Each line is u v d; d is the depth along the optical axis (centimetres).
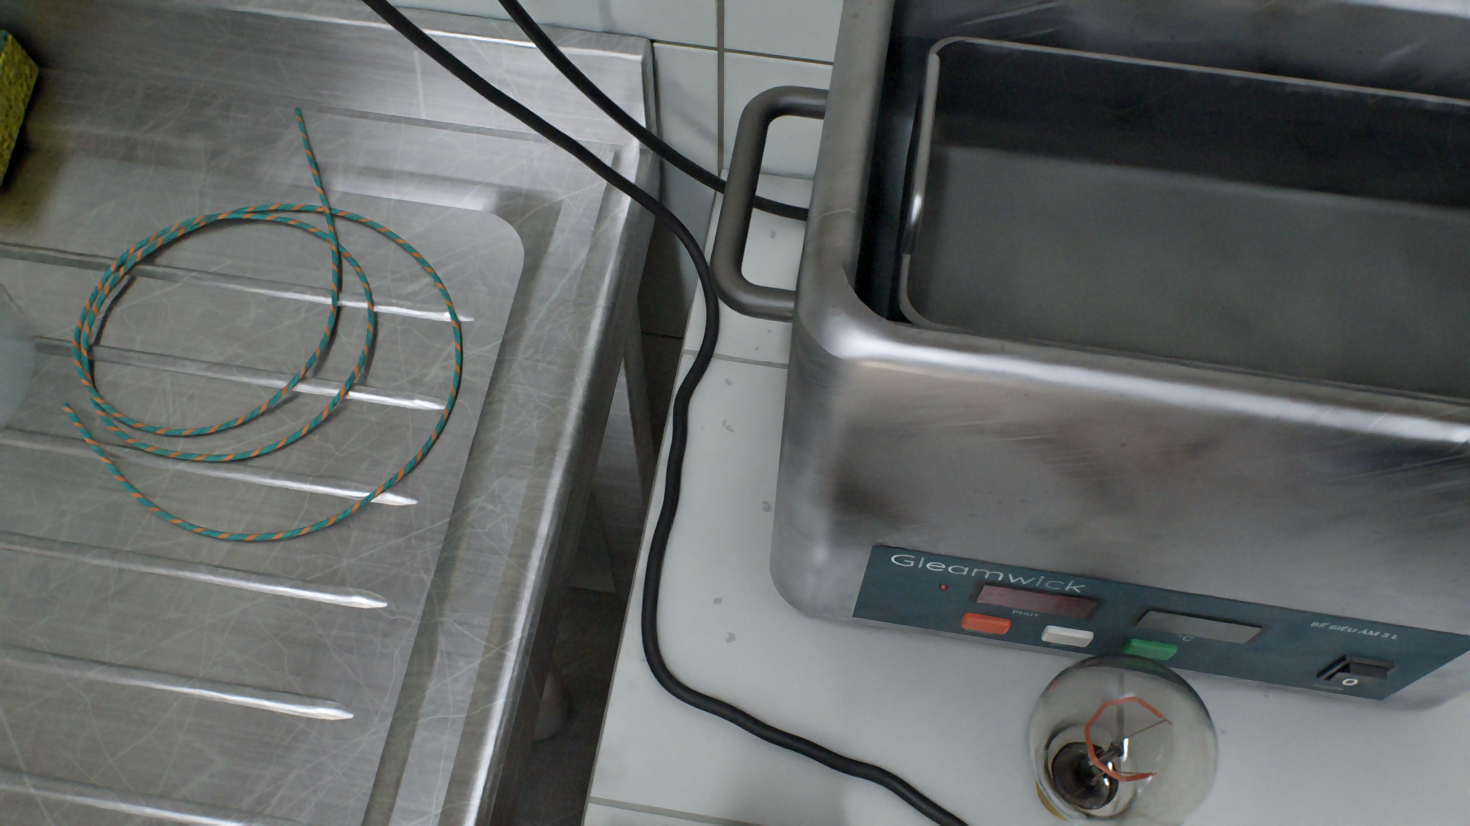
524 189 58.5
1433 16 37.7
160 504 51.7
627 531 91.1
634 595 51.4
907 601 46.0
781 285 58.5
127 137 59.8
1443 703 47.0
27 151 60.2
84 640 49.0
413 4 55.7
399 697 48.0
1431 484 32.4
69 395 54.0
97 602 49.7
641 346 73.5
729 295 37.6
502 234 58.1
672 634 50.6
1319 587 39.1
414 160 59.3
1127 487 35.3
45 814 45.9
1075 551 39.7
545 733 106.4
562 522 51.0
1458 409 31.0
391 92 59.0
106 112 60.5
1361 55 39.5
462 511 51.2
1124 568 40.3
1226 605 41.5
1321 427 31.1
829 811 47.5
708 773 48.1
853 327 31.9
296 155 59.4
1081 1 39.4
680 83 57.4
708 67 56.2
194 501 51.8
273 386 54.2
